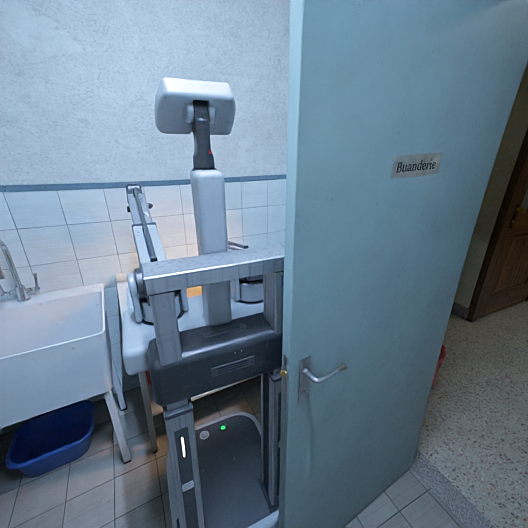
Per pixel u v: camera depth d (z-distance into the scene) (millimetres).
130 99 1640
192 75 1731
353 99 689
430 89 812
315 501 1242
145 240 1133
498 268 2939
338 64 640
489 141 1049
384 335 1118
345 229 818
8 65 1415
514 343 2779
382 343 1129
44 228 1663
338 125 691
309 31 584
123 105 1635
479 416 2066
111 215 1781
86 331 1806
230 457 1501
